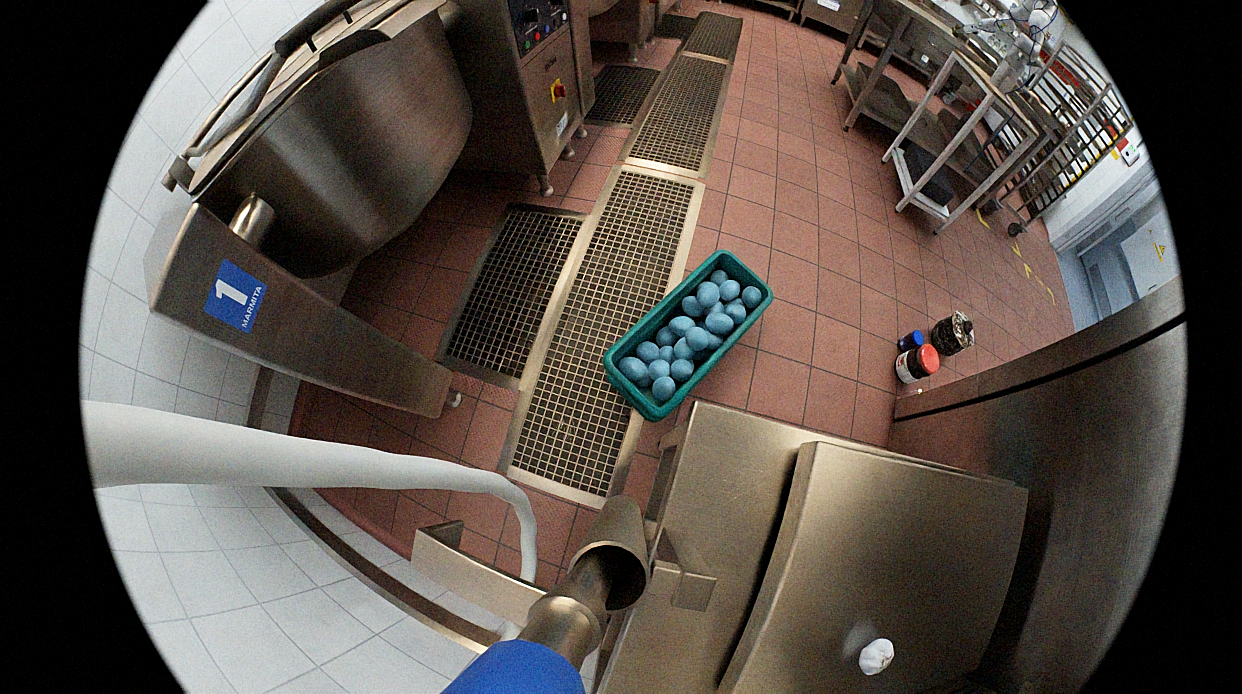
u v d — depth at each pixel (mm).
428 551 136
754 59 1593
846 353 1057
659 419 989
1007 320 1119
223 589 189
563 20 669
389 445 966
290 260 423
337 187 370
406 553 862
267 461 105
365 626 431
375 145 378
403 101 371
